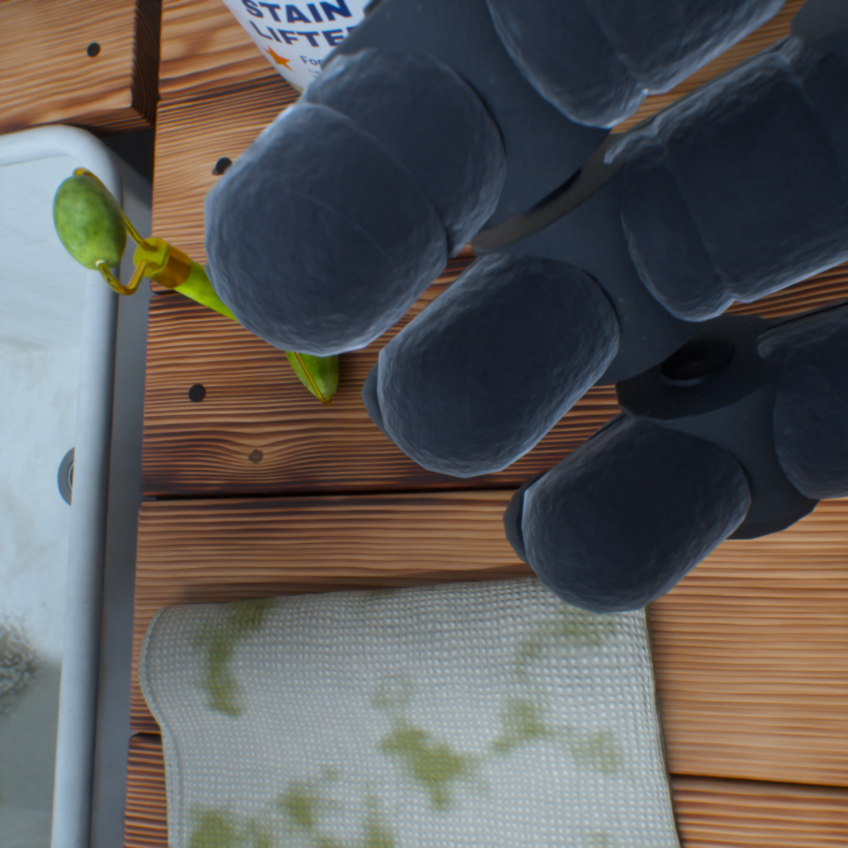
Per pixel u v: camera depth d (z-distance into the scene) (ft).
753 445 0.194
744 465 0.198
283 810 0.877
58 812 1.057
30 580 2.450
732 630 0.788
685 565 0.196
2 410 2.593
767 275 0.174
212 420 1.017
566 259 0.180
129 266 1.248
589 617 0.783
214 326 1.039
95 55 1.264
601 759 0.764
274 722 0.871
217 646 0.878
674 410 0.198
